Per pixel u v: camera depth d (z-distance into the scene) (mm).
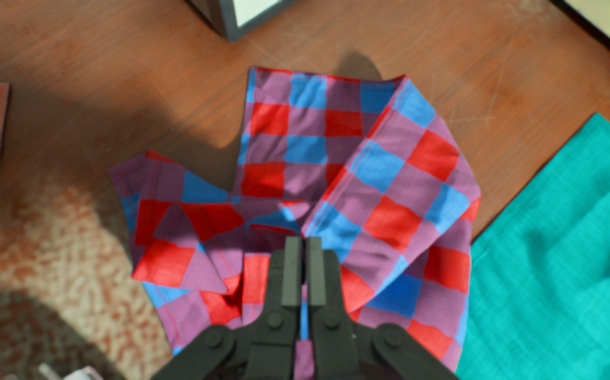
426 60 226
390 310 158
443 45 231
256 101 205
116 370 160
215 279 158
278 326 97
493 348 176
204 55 213
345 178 173
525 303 184
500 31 239
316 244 131
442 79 223
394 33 230
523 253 193
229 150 196
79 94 198
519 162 211
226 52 215
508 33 239
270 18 225
